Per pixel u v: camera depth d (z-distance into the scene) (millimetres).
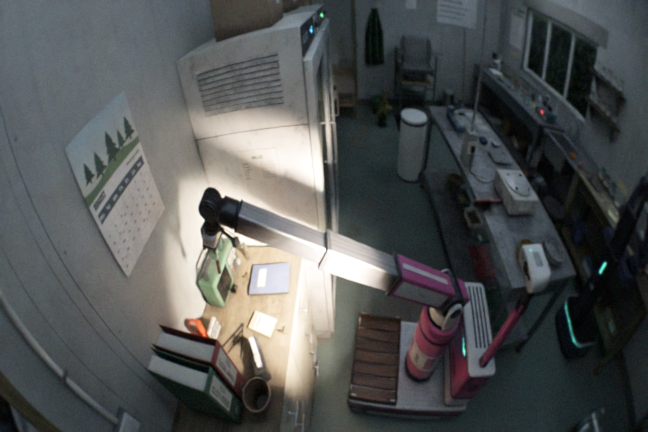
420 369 1337
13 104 183
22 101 214
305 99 981
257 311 1133
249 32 946
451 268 2264
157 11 719
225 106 1010
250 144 1112
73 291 427
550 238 1173
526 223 1322
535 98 2803
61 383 308
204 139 1109
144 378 689
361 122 4384
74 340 404
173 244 953
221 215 730
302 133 1065
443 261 2332
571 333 1277
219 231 797
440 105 4643
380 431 1482
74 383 360
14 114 193
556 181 2487
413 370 1404
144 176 761
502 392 1419
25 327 224
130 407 584
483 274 1895
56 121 352
